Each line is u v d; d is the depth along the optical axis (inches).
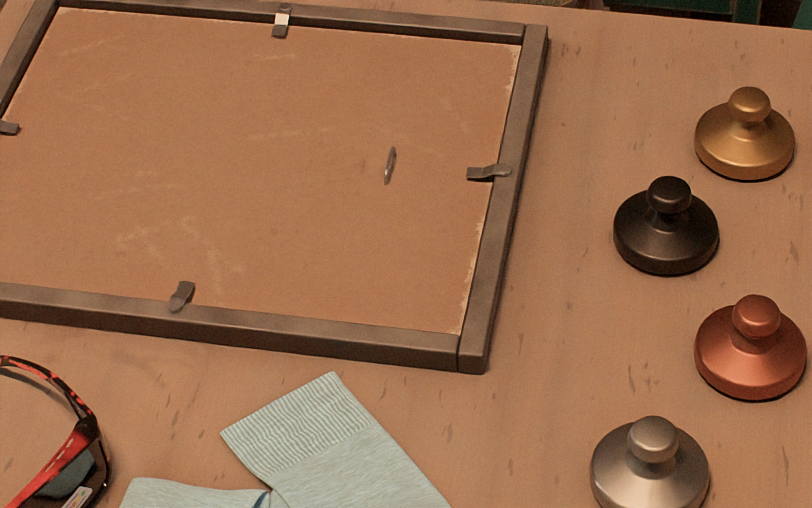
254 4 41.68
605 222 36.94
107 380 34.37
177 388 34.16
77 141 38.87
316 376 34.25
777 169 37.48
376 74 40.09
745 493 31.87
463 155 38.05
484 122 38.78
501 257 35.49
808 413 33.12
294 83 39.97
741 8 71.72
